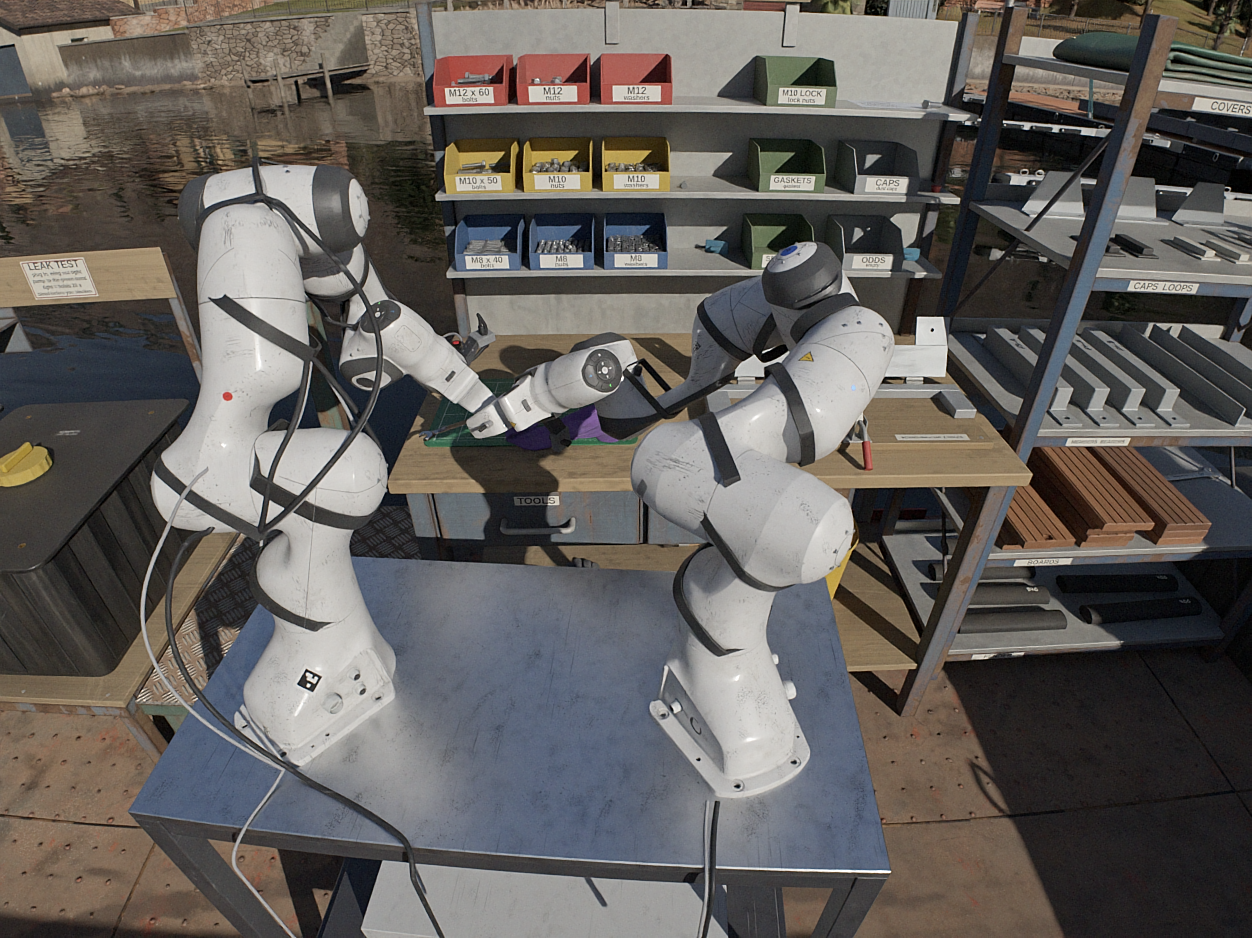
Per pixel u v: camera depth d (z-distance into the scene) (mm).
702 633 777
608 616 1033
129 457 1668
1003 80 1498
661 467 716
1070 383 1591
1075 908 1432
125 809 1607
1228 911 1394
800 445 736
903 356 1560
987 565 1704
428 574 1104
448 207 1656
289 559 759
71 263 1693
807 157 1618
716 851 742
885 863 727
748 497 661
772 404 725
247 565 1925
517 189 1520
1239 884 1442
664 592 1075
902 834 1595
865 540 2154
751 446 727
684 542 1450
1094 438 1482
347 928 1223
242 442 706
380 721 876
